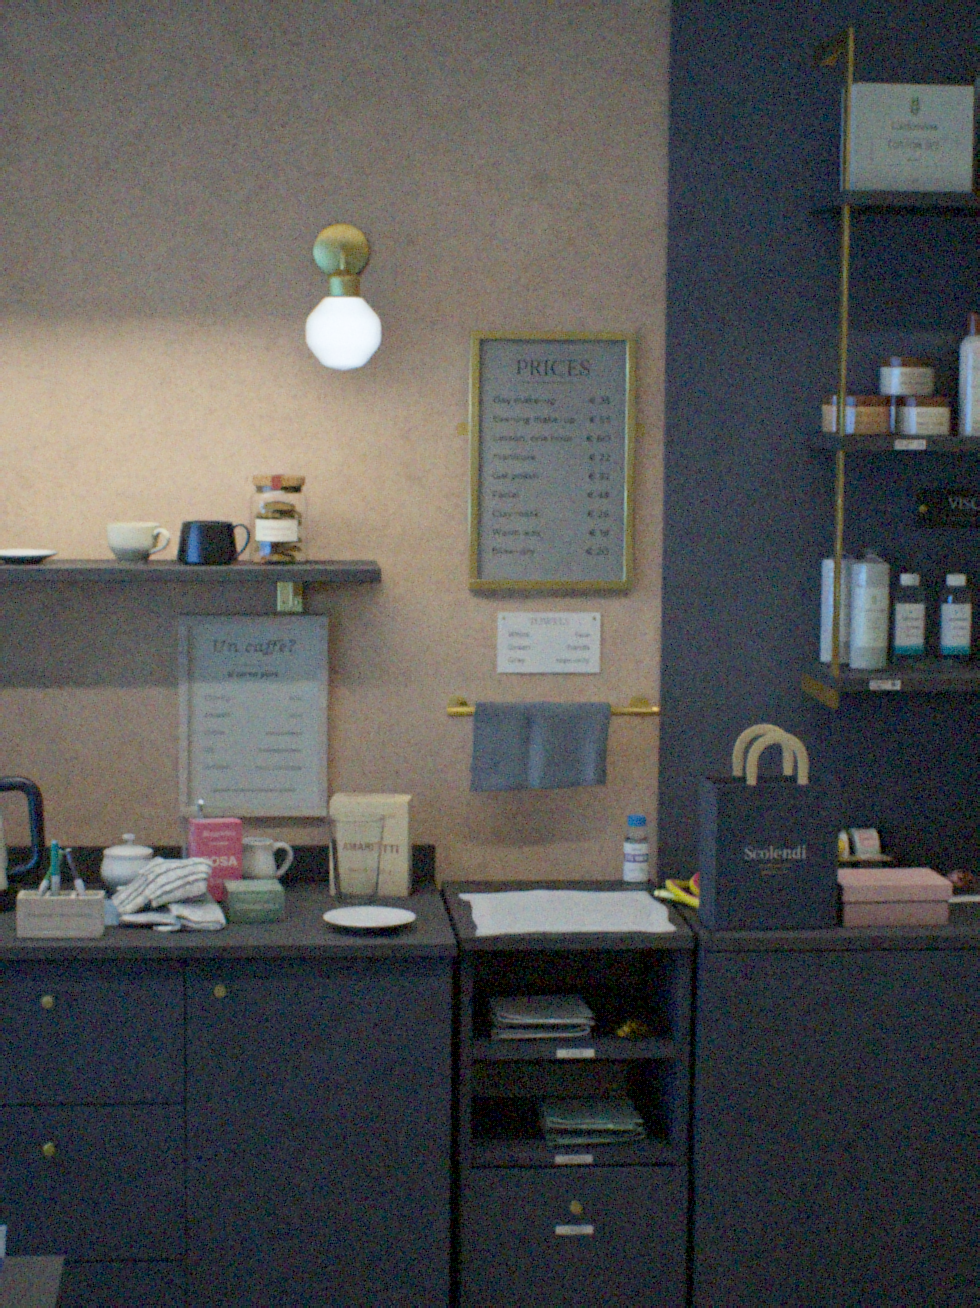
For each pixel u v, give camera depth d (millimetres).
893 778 4548
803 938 4089
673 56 4391
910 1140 4139
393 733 4487
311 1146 4058
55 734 4438
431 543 4459
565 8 4388
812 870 4133
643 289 4447
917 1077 4130
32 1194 4029
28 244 4352
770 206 4431
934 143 4252
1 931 4066
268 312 4397
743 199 4425
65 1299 4050
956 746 4552
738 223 4429
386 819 4355
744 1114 4112
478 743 4410
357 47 4366
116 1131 4030
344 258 4265
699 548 4479
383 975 4041
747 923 4127
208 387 4401
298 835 4490
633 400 4444
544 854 4530
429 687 4484
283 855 4475
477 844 4518
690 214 4420
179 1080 4030
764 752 4524
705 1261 4131
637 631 4505
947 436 4280
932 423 4270
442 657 4481
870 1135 4133
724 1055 4099
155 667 4441
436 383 4433
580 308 4441
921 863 4568
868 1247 4151
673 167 4410
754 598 4496
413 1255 4089
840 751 4536
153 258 4372
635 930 4104
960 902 4363
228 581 4253
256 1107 4045
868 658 4351
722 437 4463
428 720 4489
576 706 4422
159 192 4362
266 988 4027
